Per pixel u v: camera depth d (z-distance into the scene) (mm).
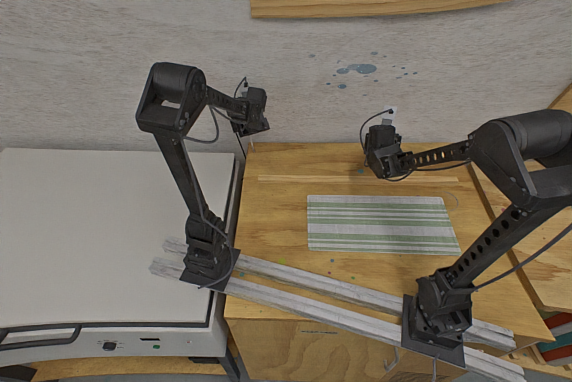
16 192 1298
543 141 487
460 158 619
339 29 1045
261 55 1119
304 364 1361
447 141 1379
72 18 1072
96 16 1059
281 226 1128
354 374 1448
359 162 1306
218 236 884
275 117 1312
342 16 987
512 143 481
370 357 1230
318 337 1082
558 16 1039
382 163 899
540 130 484
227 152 1473
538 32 1064
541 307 1084
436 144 1354
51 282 1069
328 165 1300
